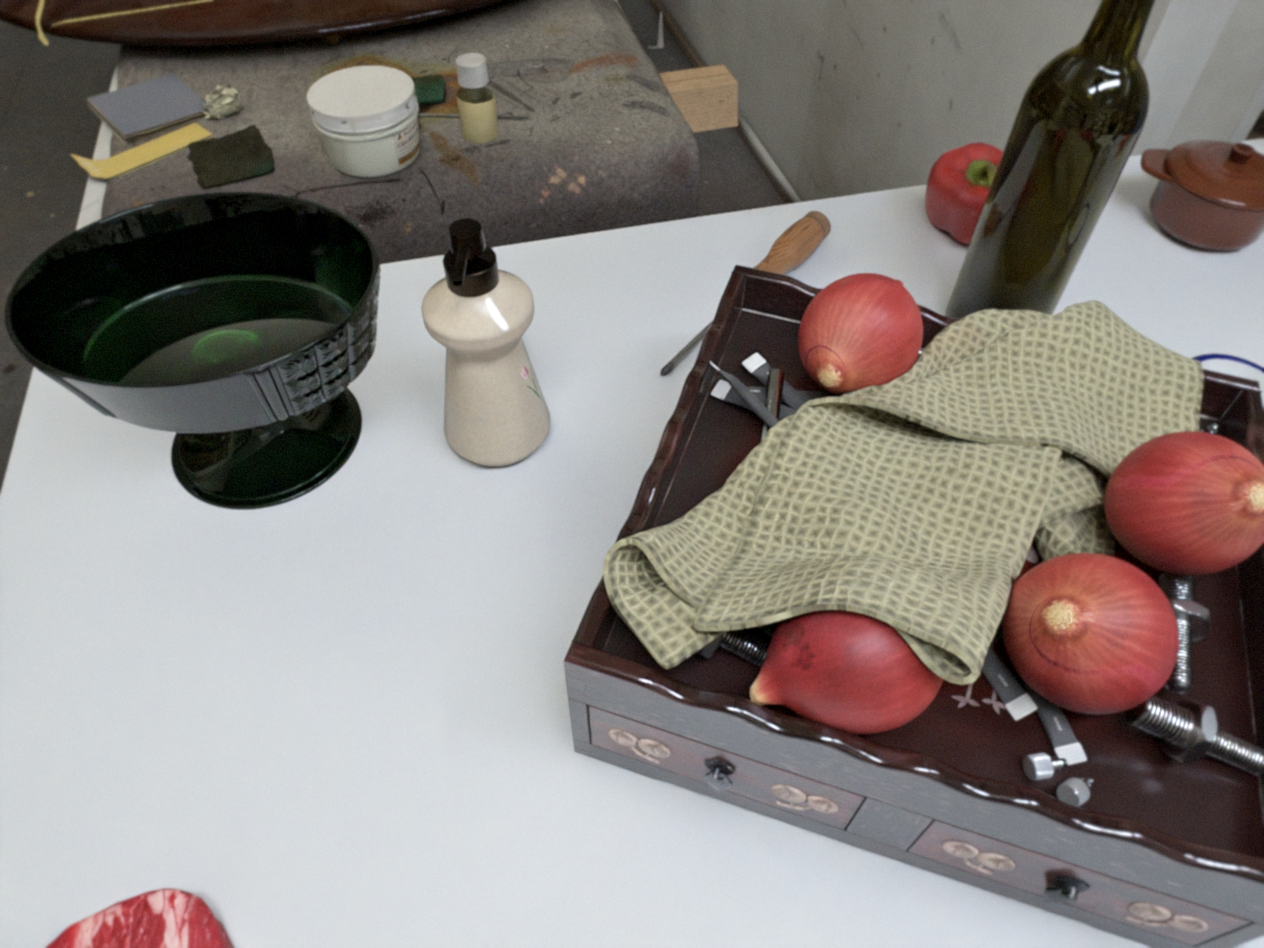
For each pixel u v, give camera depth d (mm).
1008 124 1299
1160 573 449
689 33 2596
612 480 591
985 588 371
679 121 920
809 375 510
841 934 414
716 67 1044
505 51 1021
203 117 924
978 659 331
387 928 415
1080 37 1124
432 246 874
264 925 415
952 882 429
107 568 544
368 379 651
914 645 342
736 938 413
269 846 438
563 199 879
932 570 401
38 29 989
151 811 449
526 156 869
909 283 727
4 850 435
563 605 529
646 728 413
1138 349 506
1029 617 366
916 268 740
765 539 438
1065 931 414
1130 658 345
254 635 515
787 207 795
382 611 526
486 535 562
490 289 502
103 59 2613
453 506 576
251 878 428
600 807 452
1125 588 354
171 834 441
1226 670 413
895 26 1535
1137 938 407
